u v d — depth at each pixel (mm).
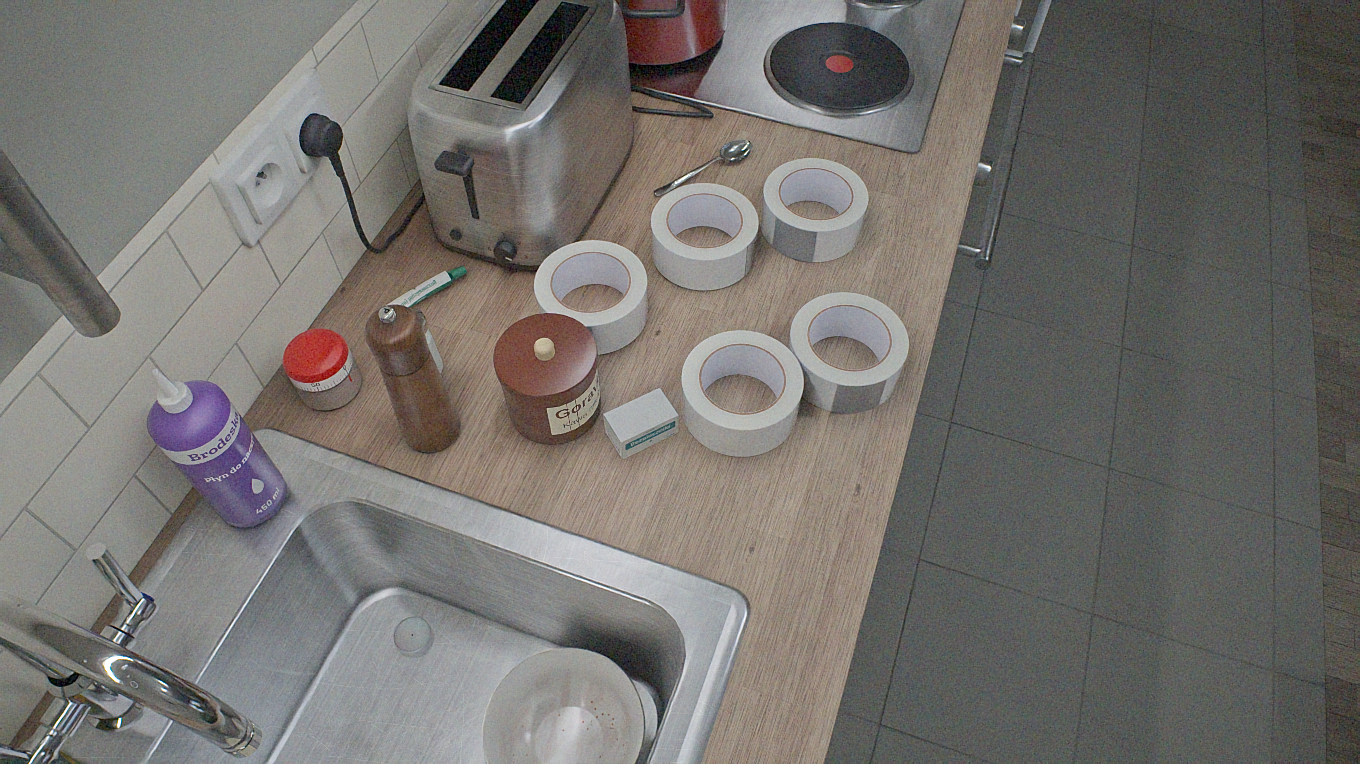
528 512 843
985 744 1593
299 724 900
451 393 918
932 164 1103
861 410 898
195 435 715
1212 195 2359
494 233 965
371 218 1019
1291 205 2339
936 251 1023
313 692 918
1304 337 2095
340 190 949
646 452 878
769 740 728
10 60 240
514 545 822
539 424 853
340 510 862
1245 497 1861
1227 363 2054
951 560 1790
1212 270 2212
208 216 779
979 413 1982
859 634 1707
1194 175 2402
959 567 1781
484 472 867
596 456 876
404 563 928
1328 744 1581
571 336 847
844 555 817
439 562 892
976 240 2269
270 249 869
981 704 1632
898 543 1812
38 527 695
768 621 783
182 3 289
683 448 881
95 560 670
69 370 684
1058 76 2636
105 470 747
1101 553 1795
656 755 719
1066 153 2449
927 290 991
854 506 845
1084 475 1894
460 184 924
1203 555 1790
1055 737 1598
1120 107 2558
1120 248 2254
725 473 865
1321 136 2493
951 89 1183
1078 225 2298
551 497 852
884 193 1075
